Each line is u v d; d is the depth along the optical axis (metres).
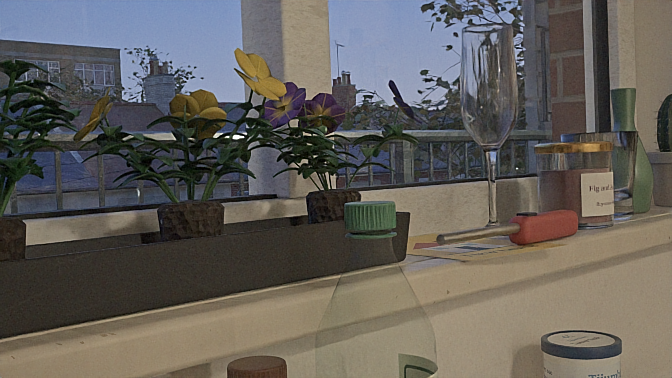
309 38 0.719
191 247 0.473
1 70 0.395
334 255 0.564
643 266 0.925
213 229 0.504
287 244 0.530
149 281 0.453
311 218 0.603
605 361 0.665
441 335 0.650
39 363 0.373
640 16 1.200
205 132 0.582
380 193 0.791
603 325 0.853
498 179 0.972
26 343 0.383
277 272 0.526
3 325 0.394
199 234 0.498
